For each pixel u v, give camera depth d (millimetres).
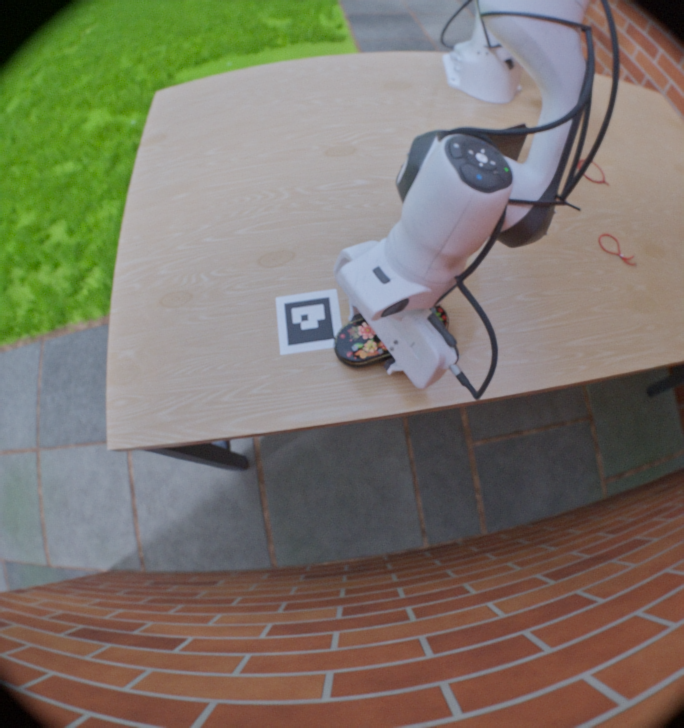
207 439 568
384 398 578
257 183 685
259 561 1176
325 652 445
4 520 1177
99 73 1902
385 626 523
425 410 588
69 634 453
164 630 545
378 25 1954
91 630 495
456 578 733
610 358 592
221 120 742
